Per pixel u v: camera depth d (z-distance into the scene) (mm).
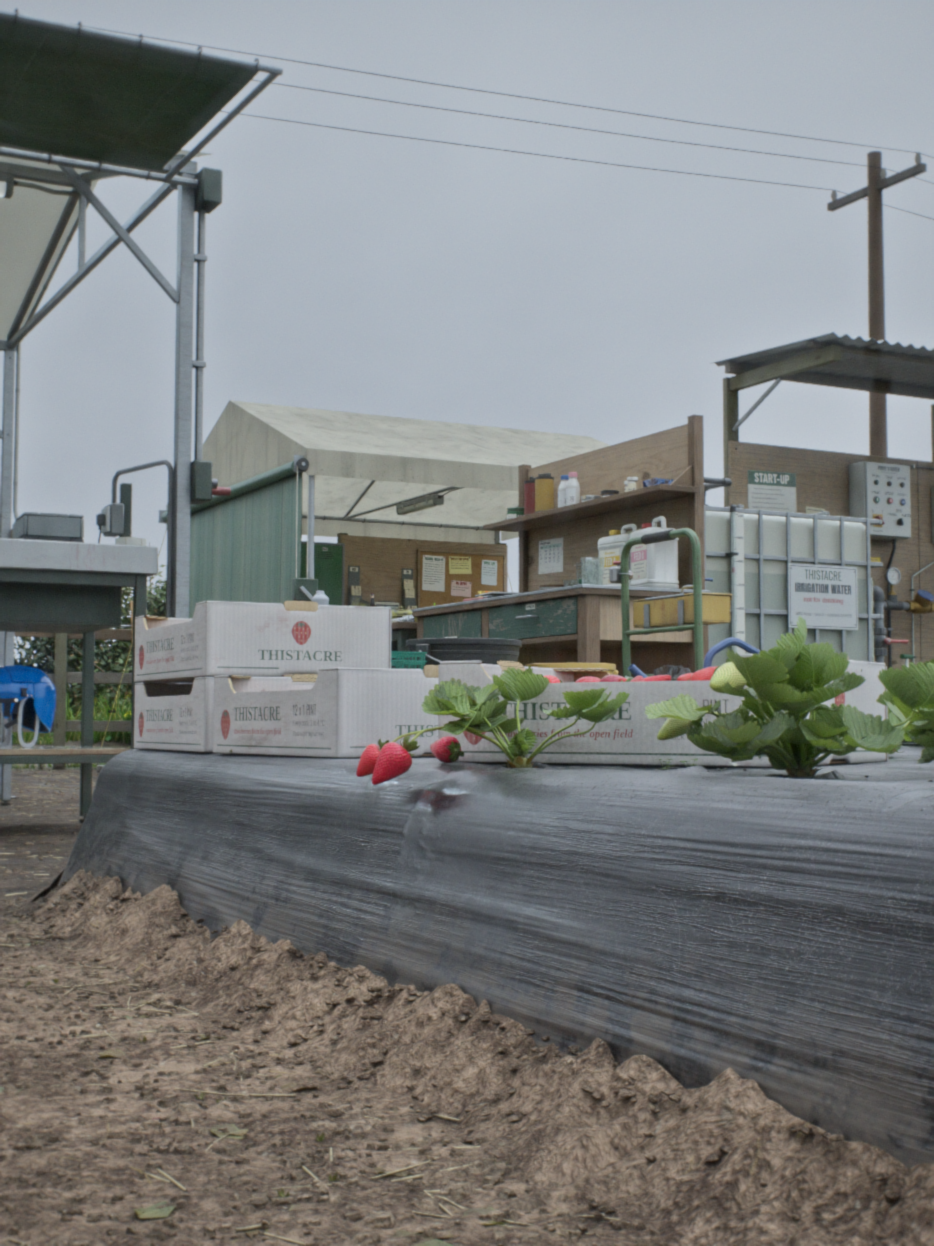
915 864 1102
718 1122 1145
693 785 1413
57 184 6401
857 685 1556
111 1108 1430
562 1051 1368
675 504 6163
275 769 2276
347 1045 1599
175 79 4325
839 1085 1091
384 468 10198
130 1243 1047
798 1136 1095
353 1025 1673
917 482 8378
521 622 6142
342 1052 1593
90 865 2861
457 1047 1490
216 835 2367
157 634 2907
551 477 6795
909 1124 1025
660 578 5953
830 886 1168
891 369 7877
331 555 12624
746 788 1346
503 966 1523
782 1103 1132
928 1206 958
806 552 6526
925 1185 988
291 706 2328
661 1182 1130
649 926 1347
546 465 7053
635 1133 1212
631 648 6383
